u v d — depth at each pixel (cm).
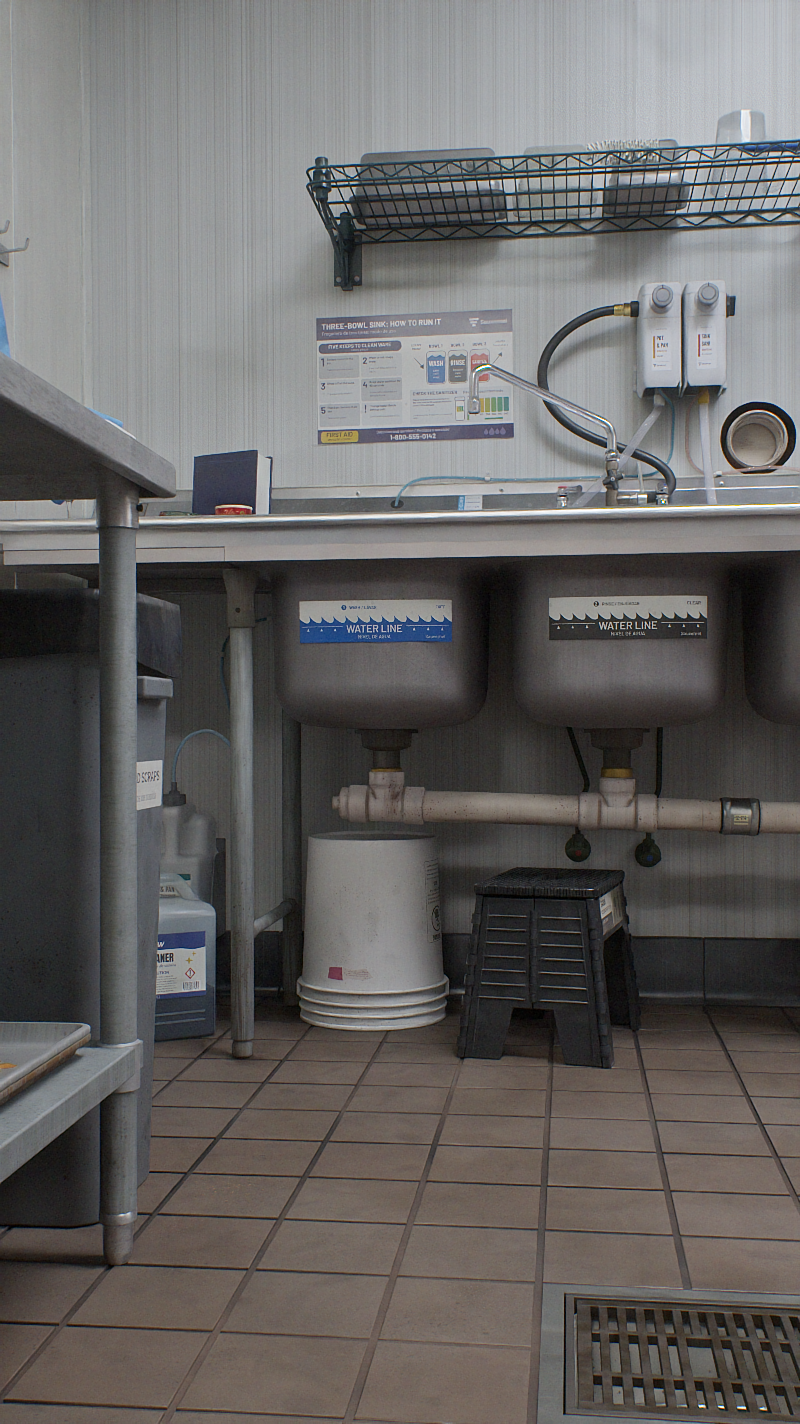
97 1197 169.3
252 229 312.9
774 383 299.4
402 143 309.1
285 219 312.0
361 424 309.6
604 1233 166.8
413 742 307.9
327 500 309.3
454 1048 259.3
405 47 309.1
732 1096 225.9
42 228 293.2
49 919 167.6
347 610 250.2
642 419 302.5
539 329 305.3
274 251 312.3
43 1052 140.1
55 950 167.6
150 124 315.7
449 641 249.9
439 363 307.7
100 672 157.5
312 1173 188.0
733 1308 145.3
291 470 311.5
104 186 316.9
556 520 238.7
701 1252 160.5
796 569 242.7
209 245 314.0
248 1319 142.8
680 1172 188.3
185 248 314.6
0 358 112.7
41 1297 148.5
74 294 311.7
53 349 298.7
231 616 251.5
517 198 291.8
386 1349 136.0
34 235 288.8
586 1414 123.1
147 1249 161.6
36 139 290.5
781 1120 212.4
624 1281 152.4
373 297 309.6
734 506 231.7
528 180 282.2
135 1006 157.8
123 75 316.5
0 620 165.9
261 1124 210.9
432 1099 224.5
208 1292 149.5
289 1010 294.3
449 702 251.6
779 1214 172.7
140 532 247.3
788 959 297.0
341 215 306.4
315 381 311.0
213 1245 162.7
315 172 276.5
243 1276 153.8
